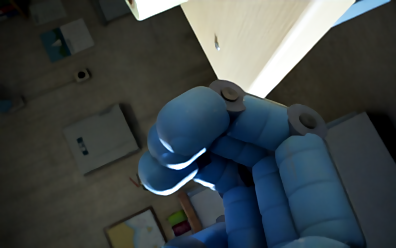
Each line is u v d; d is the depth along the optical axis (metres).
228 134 0.094
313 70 1.859
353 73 1.549
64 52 3.116
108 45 3.155
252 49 0.213
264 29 0.185
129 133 2.922
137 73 3.123
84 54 3.127
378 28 1.290
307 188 0.081
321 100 1.922
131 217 2.884
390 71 1.331
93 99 3.059
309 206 0.079
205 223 1.324
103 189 2.926
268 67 0.205
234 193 0.113
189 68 3.158
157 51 3.170
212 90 0.087
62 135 2.988
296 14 0.149
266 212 0.098
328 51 1.653
